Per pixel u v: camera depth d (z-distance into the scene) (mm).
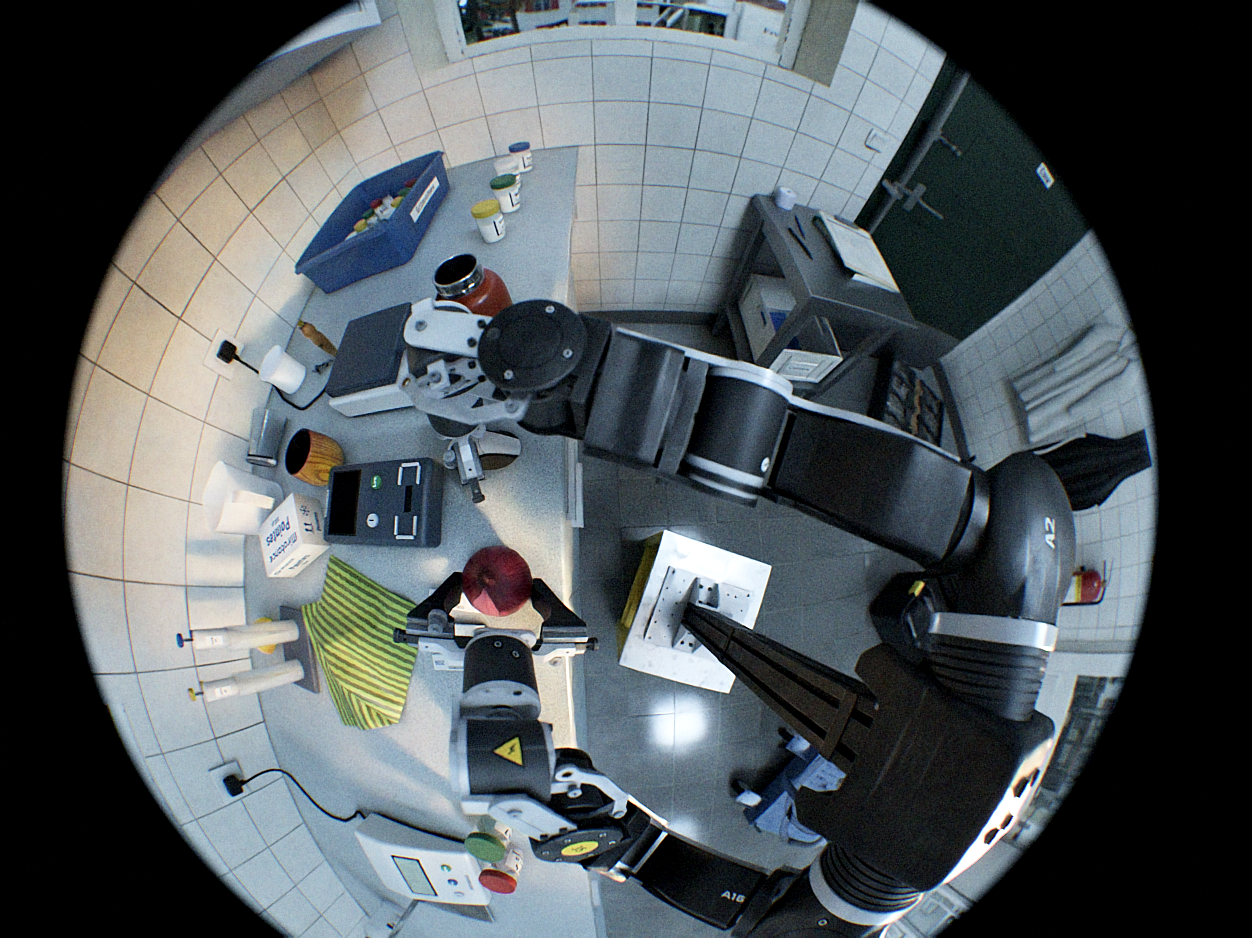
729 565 781
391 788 290
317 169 312
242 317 301
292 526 314
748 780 1027
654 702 1128
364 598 347
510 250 474
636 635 748
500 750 130
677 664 731
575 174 544
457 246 483
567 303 457
